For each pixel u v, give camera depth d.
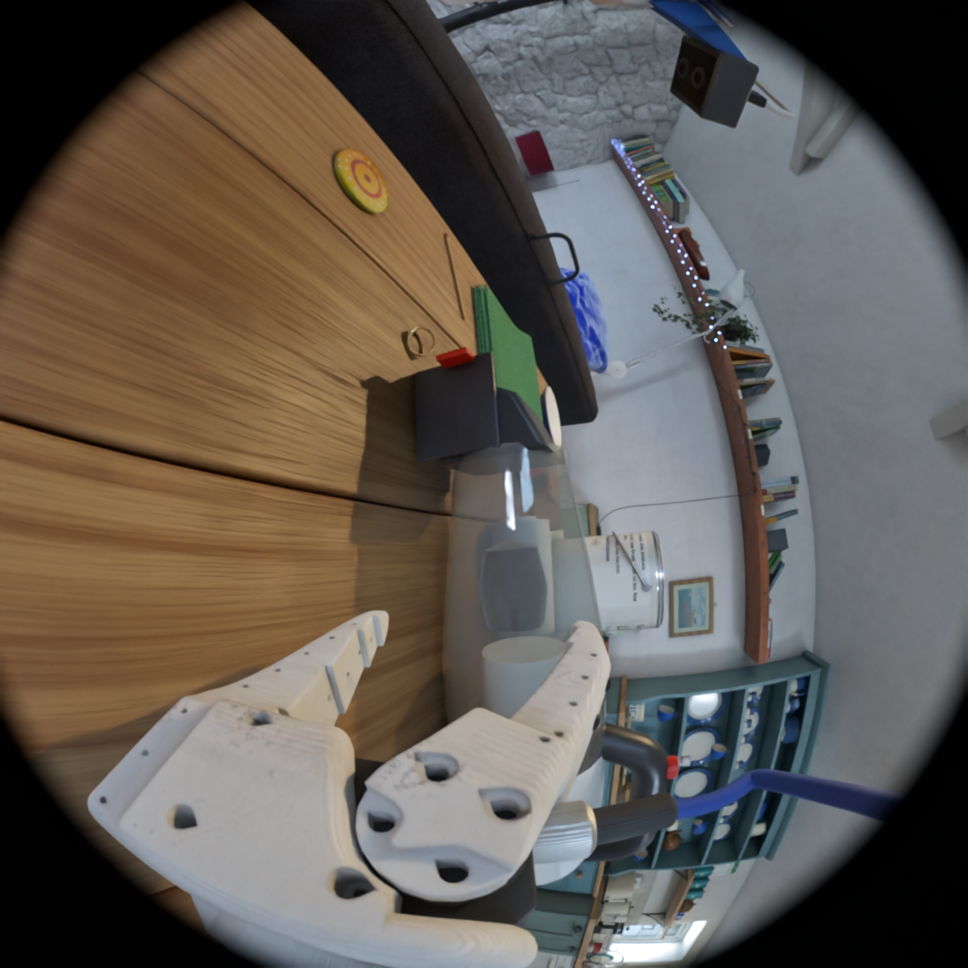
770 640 1.111
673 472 1.651
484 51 1.173
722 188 1.440
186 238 0.075
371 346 0.180
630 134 1.797
